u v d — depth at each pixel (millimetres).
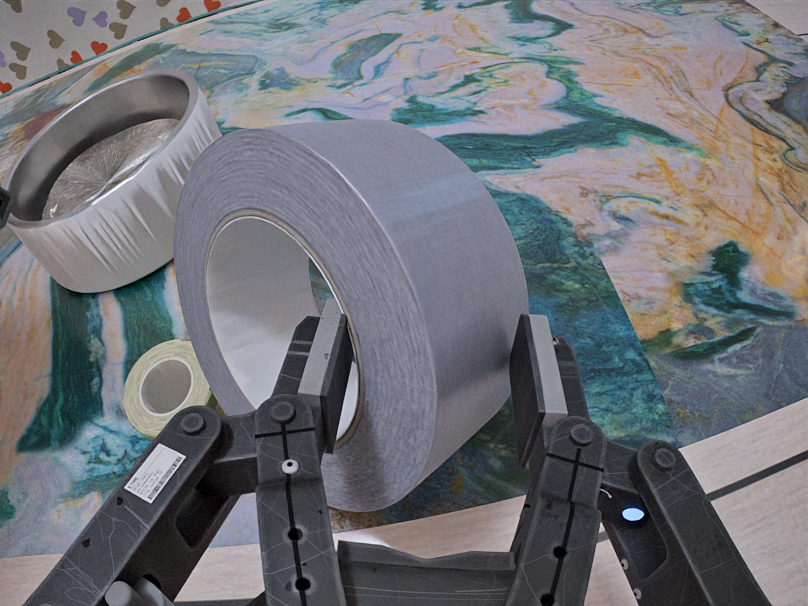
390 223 114
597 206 315
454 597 73
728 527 197
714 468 214
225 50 509
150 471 86
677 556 79
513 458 233
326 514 78
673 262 284
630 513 97
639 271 283
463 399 129
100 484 243
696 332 256
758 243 285
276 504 79
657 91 384
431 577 76
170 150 284
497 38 452
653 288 276
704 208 306
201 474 92
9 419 271
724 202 307
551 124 366
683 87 387
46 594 64
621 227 303
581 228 306
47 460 253
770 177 317
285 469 90
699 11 480
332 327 125
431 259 119
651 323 263
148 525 77
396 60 443
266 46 497
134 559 73
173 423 96
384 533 220
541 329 128
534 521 79
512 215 318
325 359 116
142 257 306
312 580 69
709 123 356
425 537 217
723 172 323
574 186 327
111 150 340
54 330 309
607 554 201
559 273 289
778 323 251
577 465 93
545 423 108
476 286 129
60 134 347
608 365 253
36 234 264
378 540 218
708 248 287
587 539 75
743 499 203
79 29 544
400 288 114
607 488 96
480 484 227
